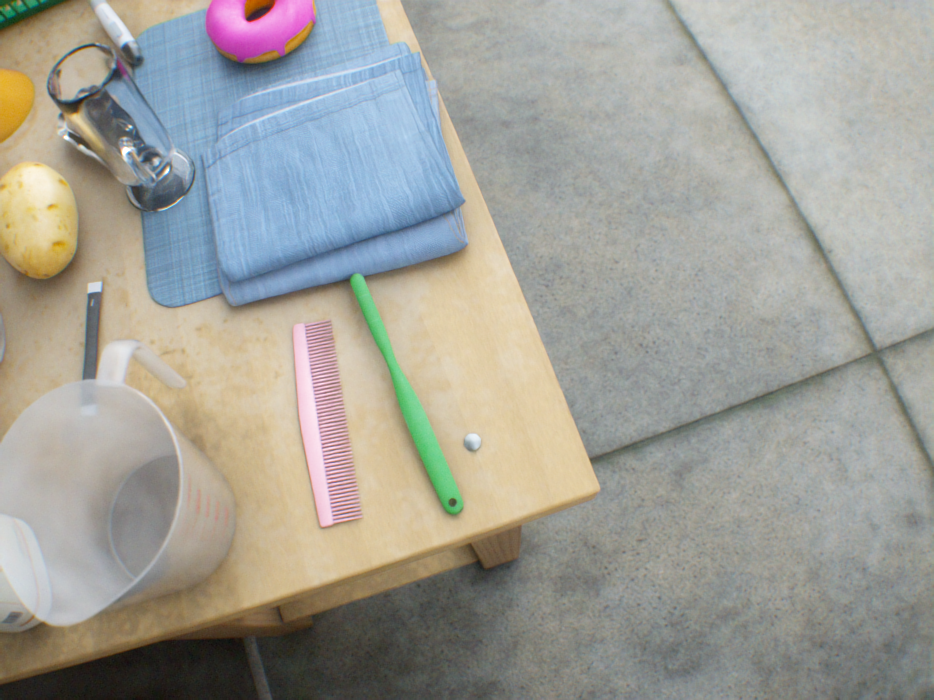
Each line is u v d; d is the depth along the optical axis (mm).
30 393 536
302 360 528
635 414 1268
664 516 1206
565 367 1305
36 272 535
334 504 492
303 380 522
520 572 1190
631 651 1136
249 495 499
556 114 1491
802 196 1394
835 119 1454
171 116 615
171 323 548
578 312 1339
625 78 1514
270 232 538
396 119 574
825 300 1317
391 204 529
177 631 477
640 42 1547
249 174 566
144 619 474
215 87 623
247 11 631
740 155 1434
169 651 873
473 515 486
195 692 917
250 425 516
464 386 517
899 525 1170
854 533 1172
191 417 521
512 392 513
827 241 1358
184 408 524
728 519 1196
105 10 636
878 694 1079
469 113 1504
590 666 1132
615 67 1526
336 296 546
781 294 1327
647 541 1194
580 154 1454
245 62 617
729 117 1467
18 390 538
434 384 519
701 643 1132
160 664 826
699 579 1167
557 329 1330
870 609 1127
